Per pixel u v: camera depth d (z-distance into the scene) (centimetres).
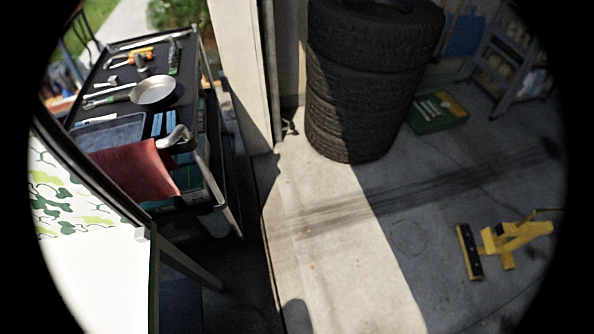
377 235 134.6
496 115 190.1
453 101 192.1
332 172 160.8
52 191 41.1
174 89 71.6
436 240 132.4
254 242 131.7
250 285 118.2
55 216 47.1
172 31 102.4
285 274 121.7
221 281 118.9
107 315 44.1
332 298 114.9
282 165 164.0
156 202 84.0
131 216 50.0
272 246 130.5
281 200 147.6
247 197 148.7
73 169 35.9
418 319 108.0
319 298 114.9
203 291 115.6
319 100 136.4
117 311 44.9
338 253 128.5
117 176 52.9
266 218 140.4
